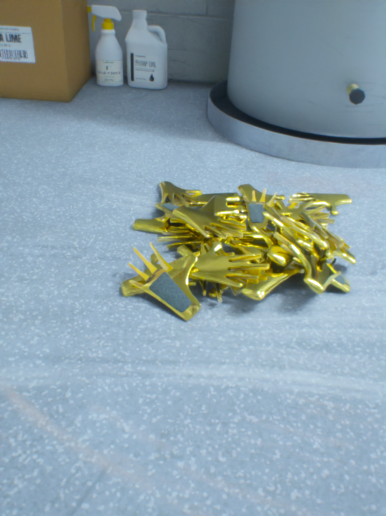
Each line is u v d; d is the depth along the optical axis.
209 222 0.743
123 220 0.843
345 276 0.734
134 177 0.990
